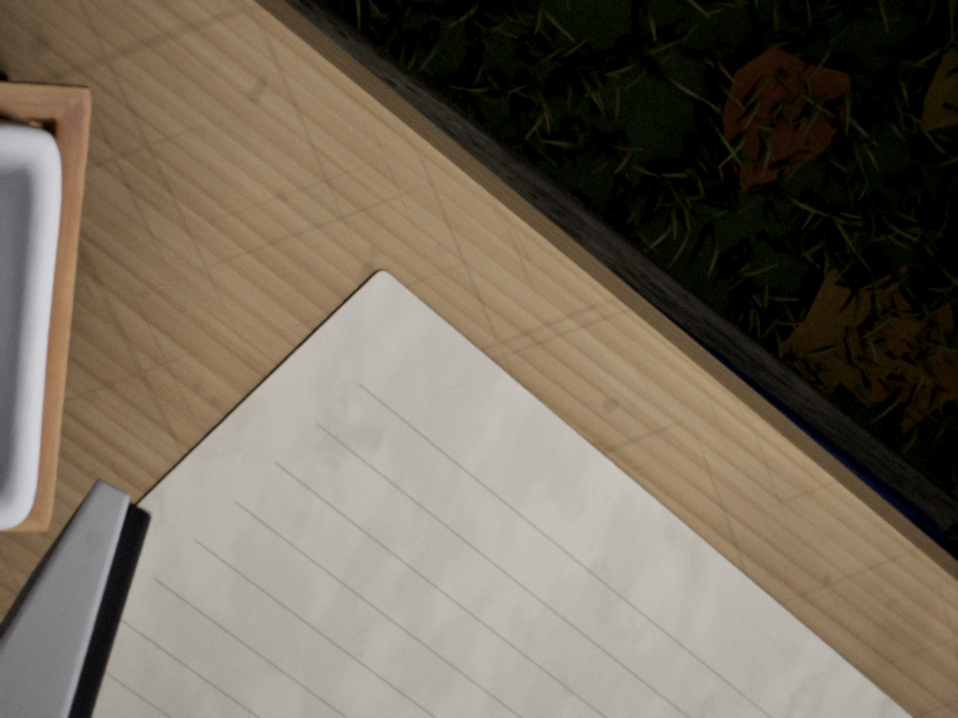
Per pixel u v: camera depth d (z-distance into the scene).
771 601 0.669
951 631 0.687
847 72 1.445
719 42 1.445
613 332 0.622
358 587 0.640
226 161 0.581
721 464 0.647
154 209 0.583
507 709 0.667
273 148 0.582
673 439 0.640
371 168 0.589
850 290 1.510
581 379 0.627
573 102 1.408
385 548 0.637
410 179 0.593
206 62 0.569
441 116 1.380
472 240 0.603
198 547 0.626
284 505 0.625
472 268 0.607
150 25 0.563
